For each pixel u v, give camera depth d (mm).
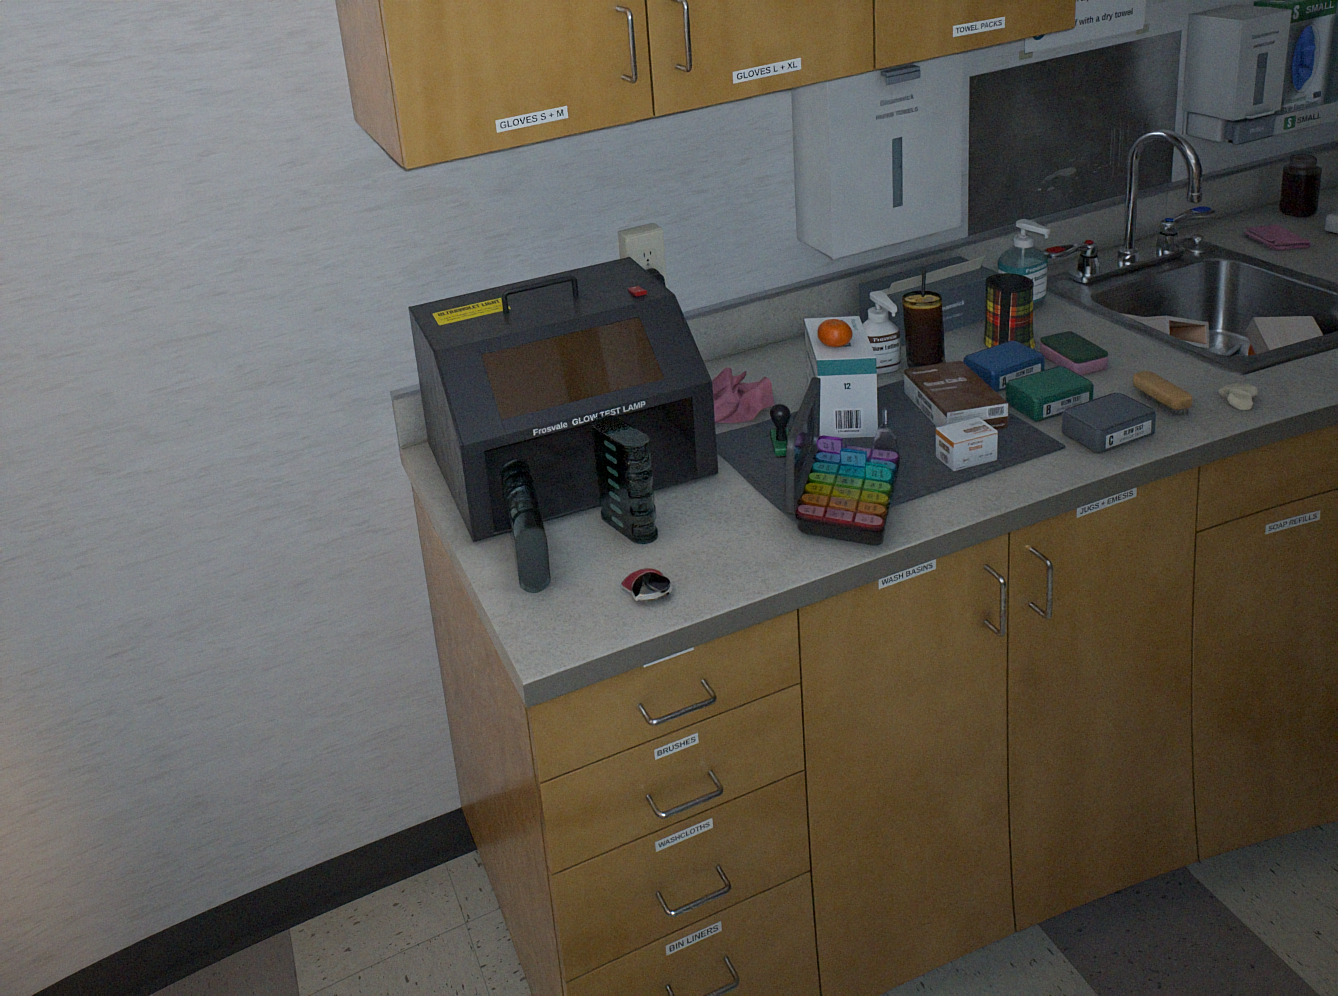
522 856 1690
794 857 1672
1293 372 1859
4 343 1696
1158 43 2316
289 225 1798
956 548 1581
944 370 1884
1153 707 1862
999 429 1782
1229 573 1844
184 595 1895
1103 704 1822
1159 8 2295
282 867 2094
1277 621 1907
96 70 1644
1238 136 2293
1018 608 1704
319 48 1744
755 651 1548
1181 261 2282
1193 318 2297
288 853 2091
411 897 2144
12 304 1686
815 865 1691
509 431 1629
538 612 1505
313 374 1875
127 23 1642
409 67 1456
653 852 1575
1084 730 1821
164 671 1917
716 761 1574
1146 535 1759
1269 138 2490
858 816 1697
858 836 1707
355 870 2147
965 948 1843
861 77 1956
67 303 1712
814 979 1745
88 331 1733
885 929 1774
